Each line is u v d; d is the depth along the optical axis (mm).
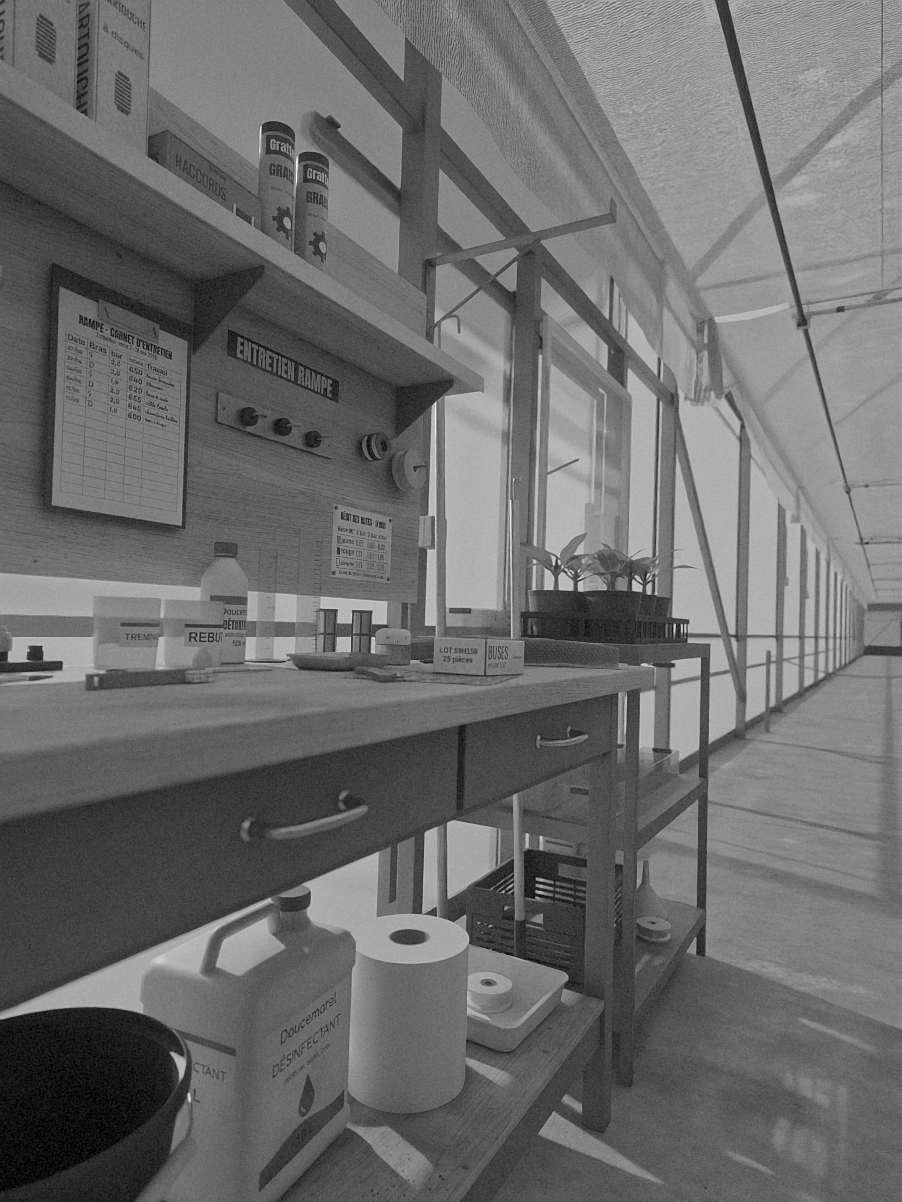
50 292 1017
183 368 1187
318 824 644
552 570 1897
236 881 622
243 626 1206
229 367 1290
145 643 1005
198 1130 915
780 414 6323
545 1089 1232
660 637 1946
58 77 888
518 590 1729
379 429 1671
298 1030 965
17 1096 825
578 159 2759
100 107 932
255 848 641
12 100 803
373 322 1357
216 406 1266
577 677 1149
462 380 1648
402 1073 1114
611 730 1481
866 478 8920
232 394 1296
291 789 678
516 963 1510
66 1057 844
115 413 1084
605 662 1442
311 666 1103
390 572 1714
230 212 1063
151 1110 808
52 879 486
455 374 1616
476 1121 1099
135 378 1112
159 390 1149
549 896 2189
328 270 1514
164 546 1178
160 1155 698
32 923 475
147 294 1084
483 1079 1199
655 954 1928
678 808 1959
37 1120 829
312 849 704
